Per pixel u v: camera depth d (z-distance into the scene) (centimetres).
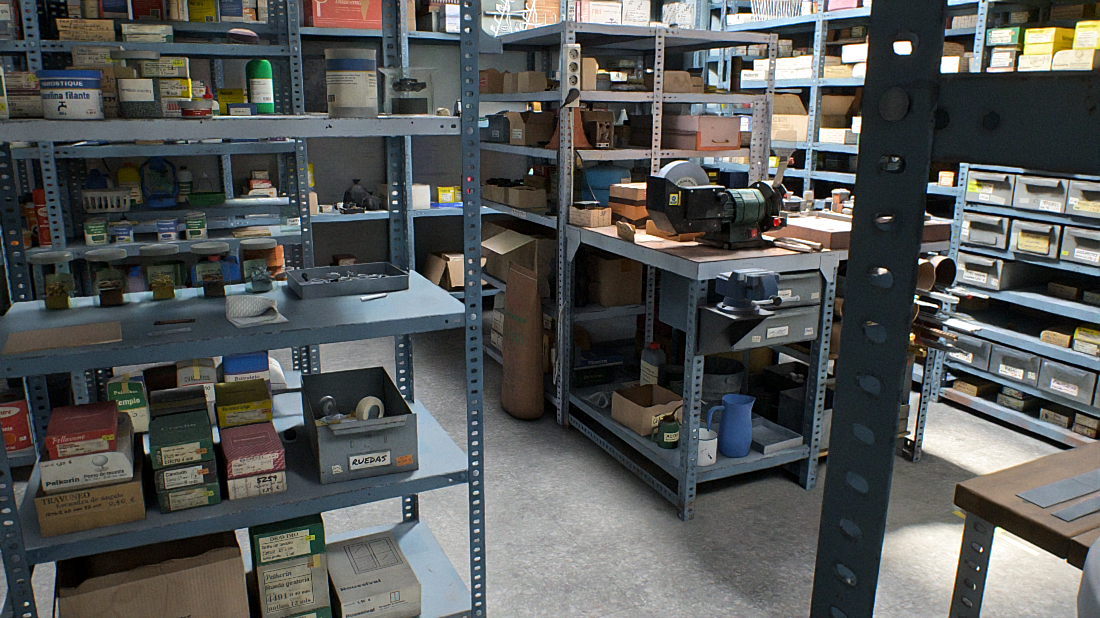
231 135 145.9
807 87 466.3
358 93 155.6
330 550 202.0
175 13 298.1
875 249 35.2
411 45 500.3
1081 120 26.6
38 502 148.9
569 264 311.3
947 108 31.4
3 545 144.4
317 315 170.0
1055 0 328.6
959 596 95.2
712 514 259.0
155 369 329.1
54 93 134.8
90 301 180.6
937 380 357.1
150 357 148.6
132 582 160.8
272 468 168.8
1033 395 330.8
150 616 164.1
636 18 508.4
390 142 207.7
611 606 210.5
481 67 522.8
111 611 160.2
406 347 222.6
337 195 502.2
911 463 296.8
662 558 233.4
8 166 172.6
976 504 90.5
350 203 470.3
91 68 152.6
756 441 276.8
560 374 327.4
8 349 142.9
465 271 171.6
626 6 503.4
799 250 249.2
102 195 293.7
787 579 222.8
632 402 284.0
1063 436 305.5
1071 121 26.9
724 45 366.0
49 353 142.1
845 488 38.3
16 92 149.3
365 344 442.2
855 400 37.1
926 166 32.3
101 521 155.0
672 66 563.6
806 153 418.2
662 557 233.9
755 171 344.2
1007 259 344.5
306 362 338.3
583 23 295.7
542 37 358.2
